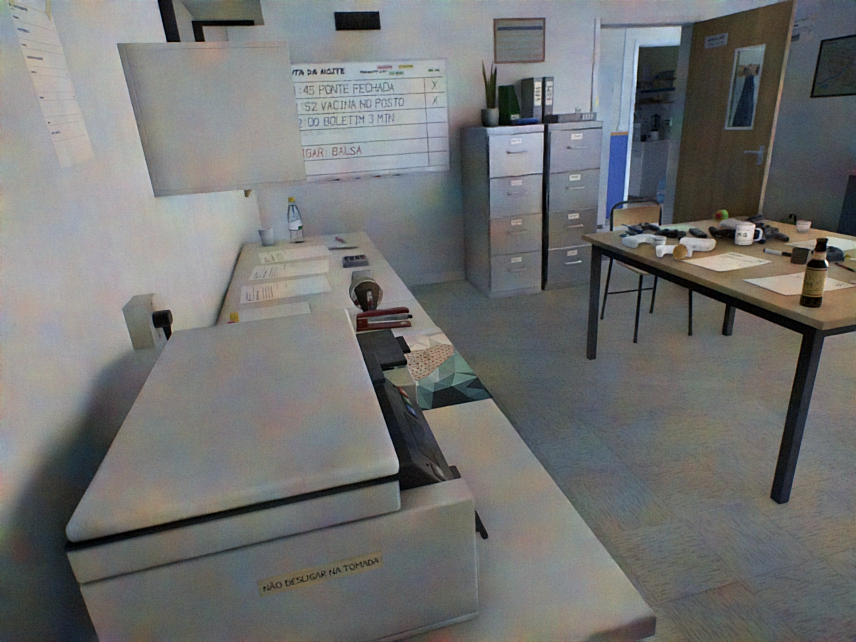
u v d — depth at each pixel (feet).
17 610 1.618
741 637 5.021
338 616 1.797
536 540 2.325
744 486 6.955
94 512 1.501
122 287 2.916
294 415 1.937
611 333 11.866
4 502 1.627
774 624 5.128
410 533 1.760
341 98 13.829
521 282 14.516
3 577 1.574
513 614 1.991
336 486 1.646
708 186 16.079
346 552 1.718
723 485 6.993
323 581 1.730
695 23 15.591
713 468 7.325
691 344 11.102
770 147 14.067
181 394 2.142
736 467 7.320
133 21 4.038
